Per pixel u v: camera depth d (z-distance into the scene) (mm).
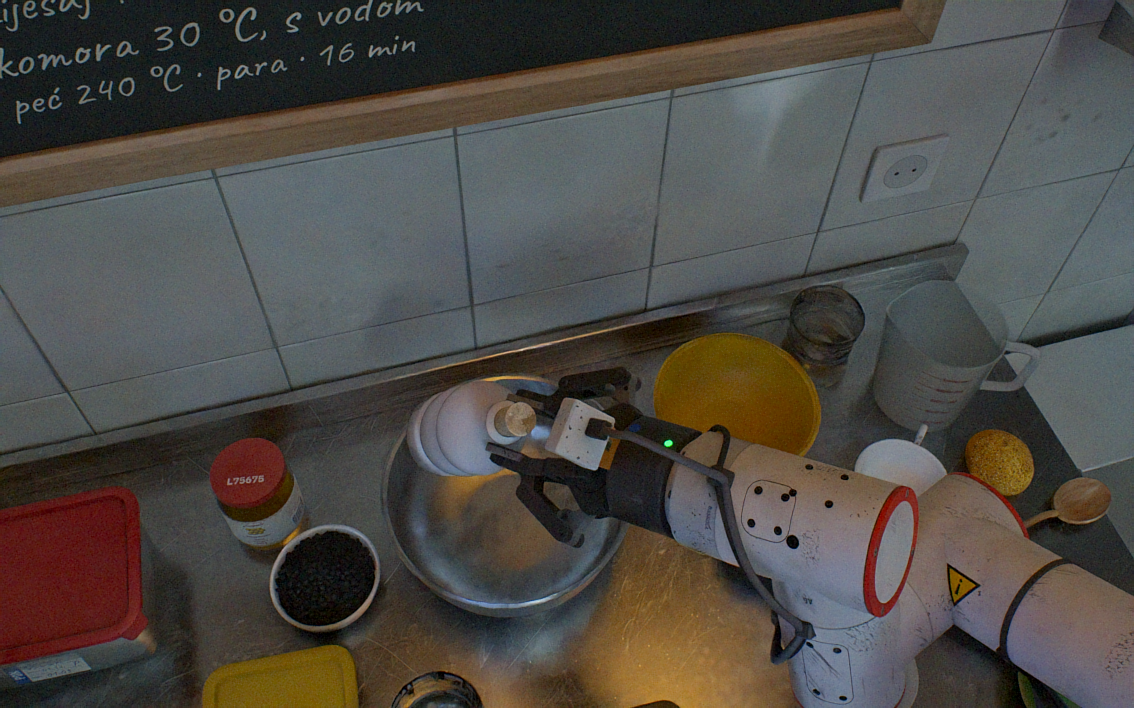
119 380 1023
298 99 804
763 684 981
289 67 779
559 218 1027
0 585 921
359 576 1002
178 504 1080
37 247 860
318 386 1109
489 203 981
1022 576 657
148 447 1080
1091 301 1518
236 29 741
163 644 985
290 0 736
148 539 1054
